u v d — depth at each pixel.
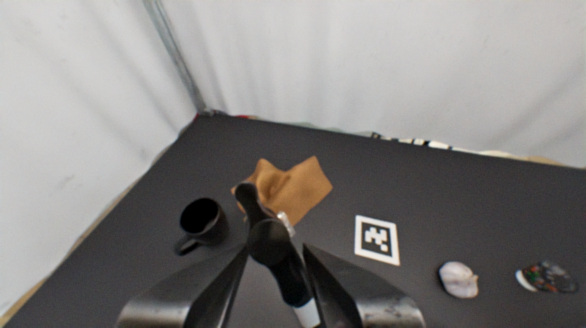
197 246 0.410
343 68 0.523
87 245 0.457
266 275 0.399
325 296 0.098
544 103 0.453
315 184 0.488
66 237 0.447
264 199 0.484
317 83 0.578
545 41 0.376
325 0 0.424
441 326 0.338
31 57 0.346
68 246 0.451
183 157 0.627
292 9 0.450
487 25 0.385
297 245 0.435
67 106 0.400
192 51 0.619
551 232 0.430
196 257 0.428
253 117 2.055
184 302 0.059
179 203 0.518
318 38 0.488
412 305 0.060
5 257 0.357
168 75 0.614
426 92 0.504
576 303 0.351
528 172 0.532
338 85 0.562
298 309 0.121
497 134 0.529
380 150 0.608
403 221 0.459
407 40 0.444
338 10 0.425
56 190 0.421
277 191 0.450
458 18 0.383
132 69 0.513
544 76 0.411
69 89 0.401
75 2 0.386
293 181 0.447
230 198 0.521
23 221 0.379
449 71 0.458
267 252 0.103
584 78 0.406
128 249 0.446
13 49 0.326
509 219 0.452
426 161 0.572
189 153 0.638
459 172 0.541
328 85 0.564
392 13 0.402
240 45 0.556
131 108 0.529
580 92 0.424
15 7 0.328
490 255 0.405
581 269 0.384
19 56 0.333
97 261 0.433
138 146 0.572
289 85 0.603
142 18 0.512
